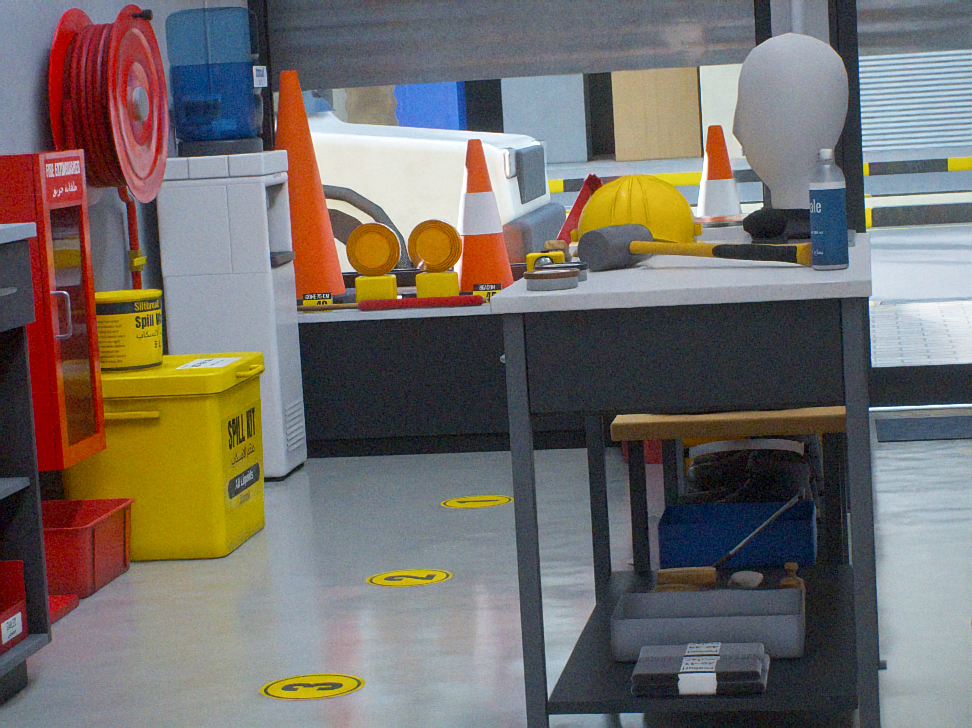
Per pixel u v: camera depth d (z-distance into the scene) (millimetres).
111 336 6001
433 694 4480
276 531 6289
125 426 5940
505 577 5516
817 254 3647
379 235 7508
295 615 5244
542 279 3586
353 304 7470
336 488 6928
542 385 3562
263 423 7092
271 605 5364
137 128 6411
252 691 4588
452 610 5198
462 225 7666
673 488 5390
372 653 4841
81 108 6224
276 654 4884
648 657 3713
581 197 7581
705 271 3768
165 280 7088
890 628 4787
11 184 5471
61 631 5227
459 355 7411
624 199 4178
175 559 5973
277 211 7297
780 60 4235
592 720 4229
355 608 5279
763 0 7787
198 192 7039
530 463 3574
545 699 3614
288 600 5407
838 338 3488
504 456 7340
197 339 7092
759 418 4556
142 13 6378
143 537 5975
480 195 7646
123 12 6317
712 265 3880
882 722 4104
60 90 6242
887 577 5267
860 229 7751
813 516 4697
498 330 7383
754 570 4486
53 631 5232
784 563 4670
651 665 3656
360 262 7522
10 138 6050
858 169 7730
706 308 3512
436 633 4986
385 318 7424
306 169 7698
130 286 6976
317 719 4350
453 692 4486
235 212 7030
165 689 4646
